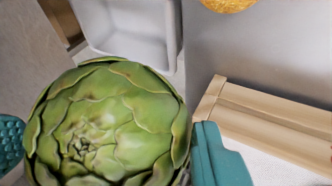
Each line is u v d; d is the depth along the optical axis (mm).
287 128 214
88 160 73
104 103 76
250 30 216
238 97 252
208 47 261
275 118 231
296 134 208
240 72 264
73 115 75
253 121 225
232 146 294
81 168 74
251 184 51
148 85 93
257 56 234
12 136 93
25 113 180
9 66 157
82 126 74
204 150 65
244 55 242
